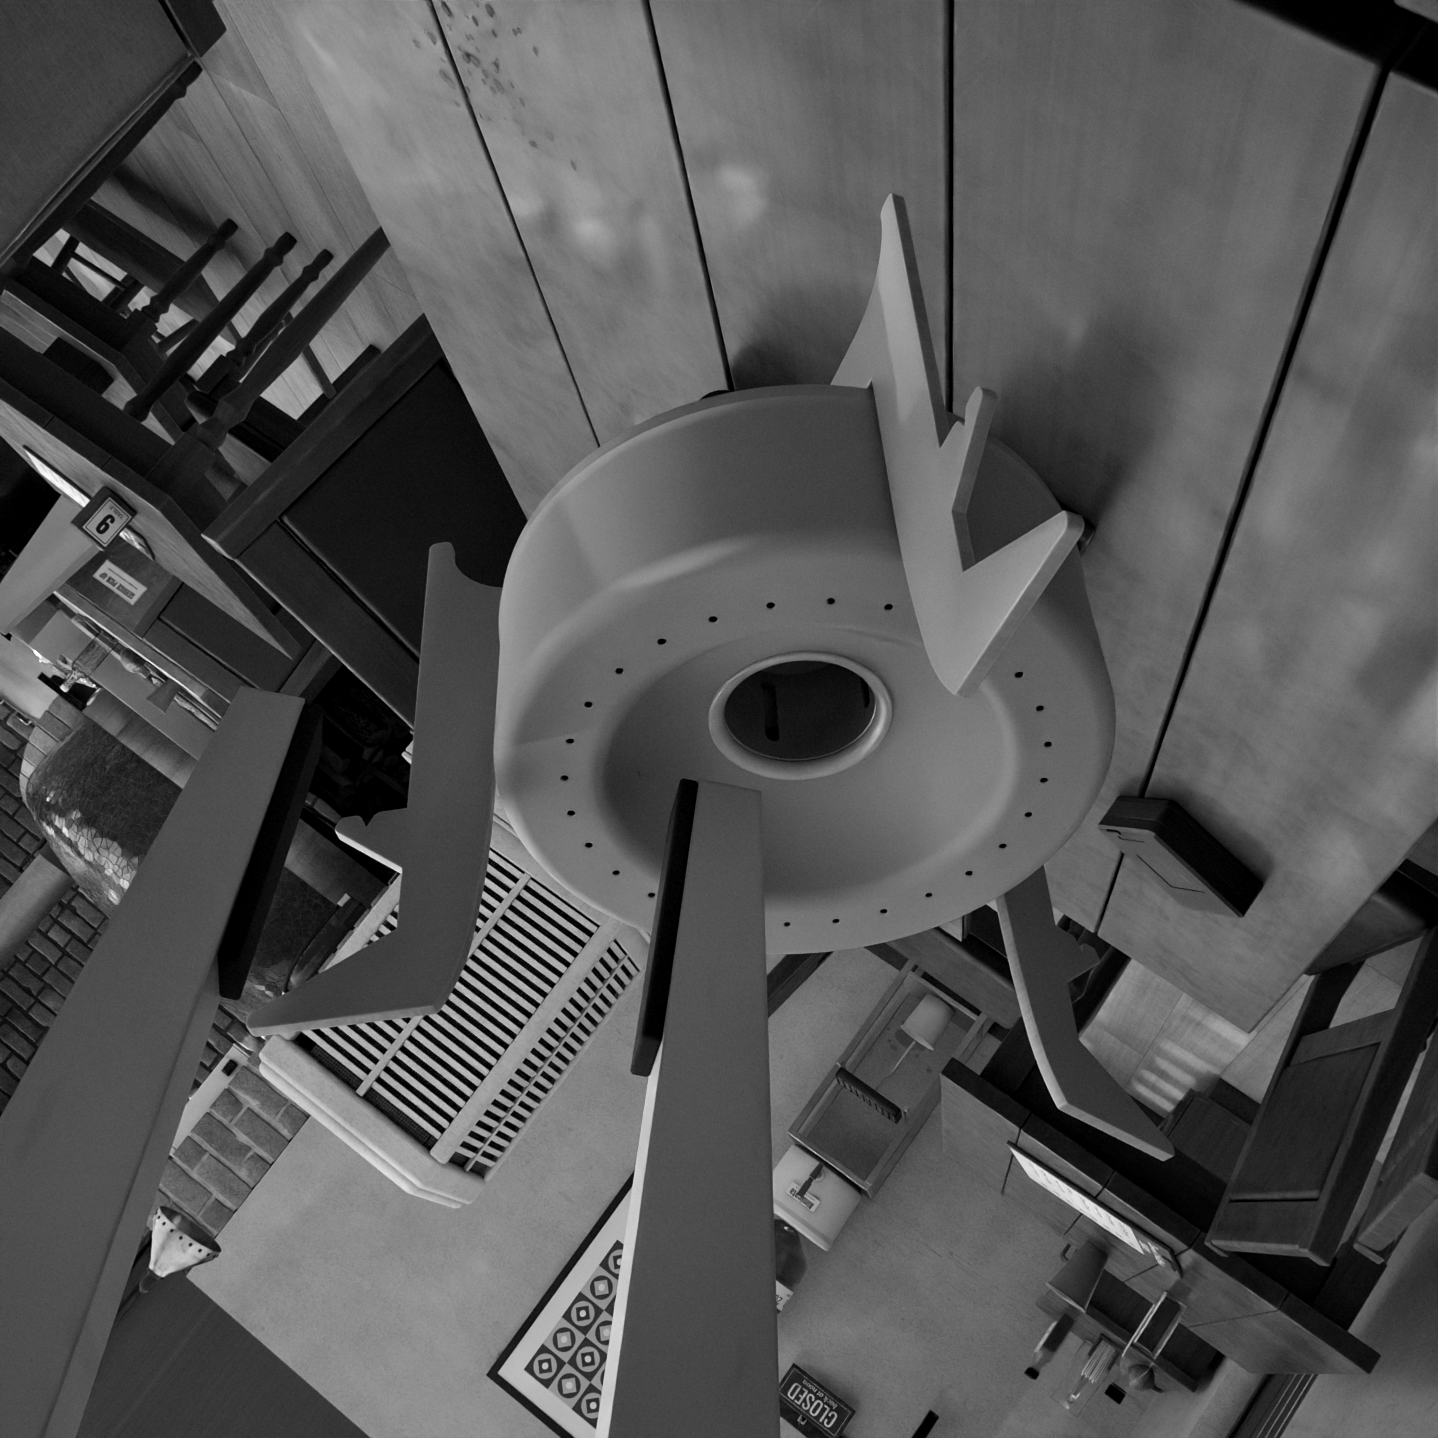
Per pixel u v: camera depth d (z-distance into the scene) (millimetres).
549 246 905
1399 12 461
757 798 186
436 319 1122
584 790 185
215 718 6137
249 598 3339
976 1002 3647
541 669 172
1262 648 774
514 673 176
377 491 1844
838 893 202
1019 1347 5708
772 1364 146
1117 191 569
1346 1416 2911
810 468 169
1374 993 3502
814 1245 5891
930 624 150
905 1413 5681
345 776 7829
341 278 3126
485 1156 4904
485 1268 5992
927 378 163
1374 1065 1972
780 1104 6063
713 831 182
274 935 7165
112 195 4534
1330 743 811
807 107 643
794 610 168
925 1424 5603
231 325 4270
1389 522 629
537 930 4716
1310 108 484
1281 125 496
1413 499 607
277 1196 6160
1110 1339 4856
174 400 4230
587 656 171
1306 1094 2181
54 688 7968
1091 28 512
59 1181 144
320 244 3775
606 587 167
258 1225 6133
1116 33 508
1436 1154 1344
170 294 3990
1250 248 550
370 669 1953
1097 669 177
